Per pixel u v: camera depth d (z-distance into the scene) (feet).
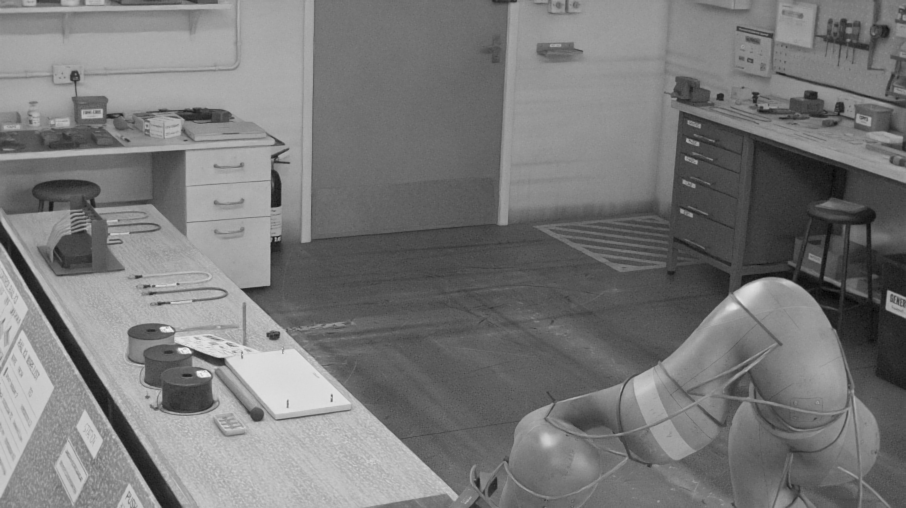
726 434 17.742
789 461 7.484
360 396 18.481
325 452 10.350
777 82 24.146
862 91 22.289
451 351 20.241
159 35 23.262
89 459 8.120
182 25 23.381
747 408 7.854
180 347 11.667
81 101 22.189
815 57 23.221
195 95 23.796
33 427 9.106
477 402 18.443
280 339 12.621
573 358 20.162
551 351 20.404
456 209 26.524
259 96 24.283
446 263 24.427
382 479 9.953
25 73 22.444
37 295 13.524
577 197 27.594
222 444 10.410
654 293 23.251
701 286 23.726
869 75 22.114
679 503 15.817
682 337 21.210
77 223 15.133
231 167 21.540
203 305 13.437
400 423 17.681
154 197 23.309
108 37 22.913
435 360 19.867
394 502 9.597
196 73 23.701
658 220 27.814
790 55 24.218
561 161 27.219
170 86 23.571
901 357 19.428
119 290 13.770
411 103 25.549
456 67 25.739
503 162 26.639
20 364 9.823
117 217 16.342
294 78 24.466
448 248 25.326
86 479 8.043
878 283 21.733
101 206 23.616
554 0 26.066
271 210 24.422
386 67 25.152
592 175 27.606
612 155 27.680
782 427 6.805
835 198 20.974
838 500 16.034
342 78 24.852
